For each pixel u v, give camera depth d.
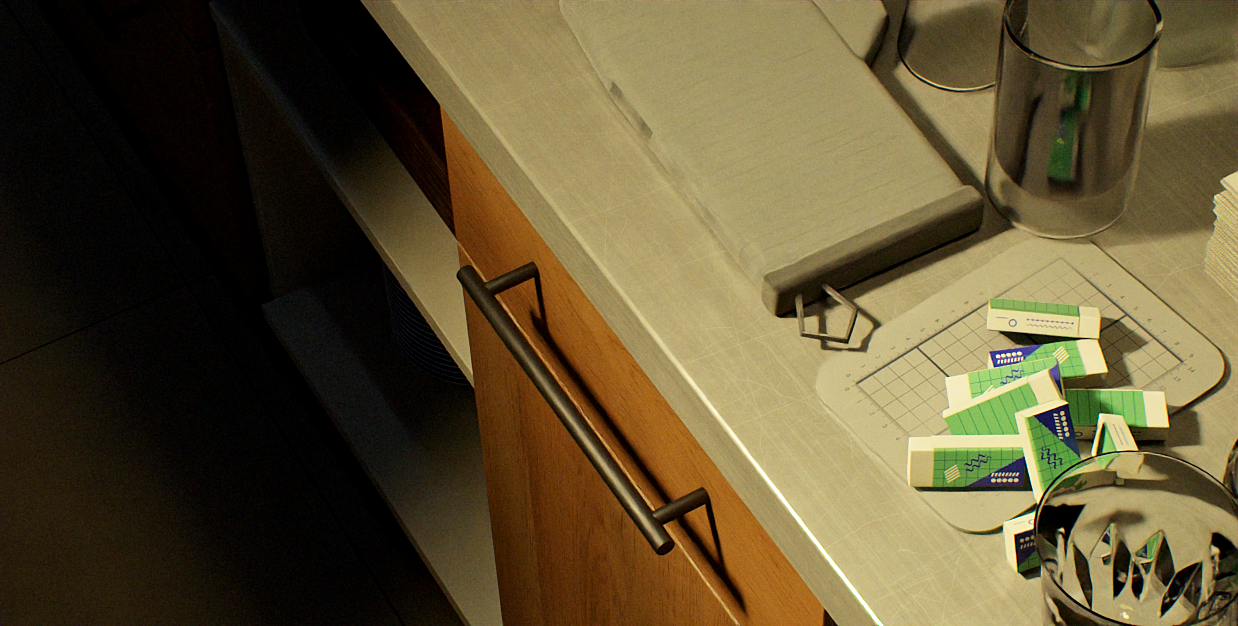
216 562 2.381
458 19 1.530
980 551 1.279
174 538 2.399
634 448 1.556
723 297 1.388
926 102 1.475
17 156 2.715
